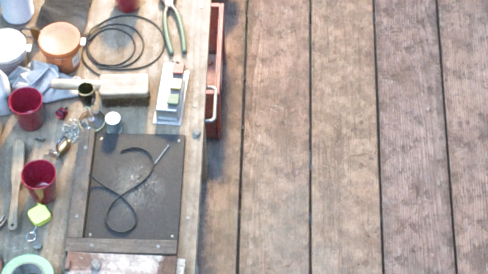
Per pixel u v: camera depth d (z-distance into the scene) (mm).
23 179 3014
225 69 4374
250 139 4206
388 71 4366
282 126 4235
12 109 3122
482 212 4040
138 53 3338
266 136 4212
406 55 4406
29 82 3231
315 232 4001
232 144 4194
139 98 3208
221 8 4167
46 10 3387
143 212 3043
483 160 4154
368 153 4172
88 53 3332
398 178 4115
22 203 3074
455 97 4301
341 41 4443
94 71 3299
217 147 4187
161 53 3333
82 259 2935
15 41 3237
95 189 3081
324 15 4512
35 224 3026
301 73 4362
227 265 3934
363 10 4524
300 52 4415
